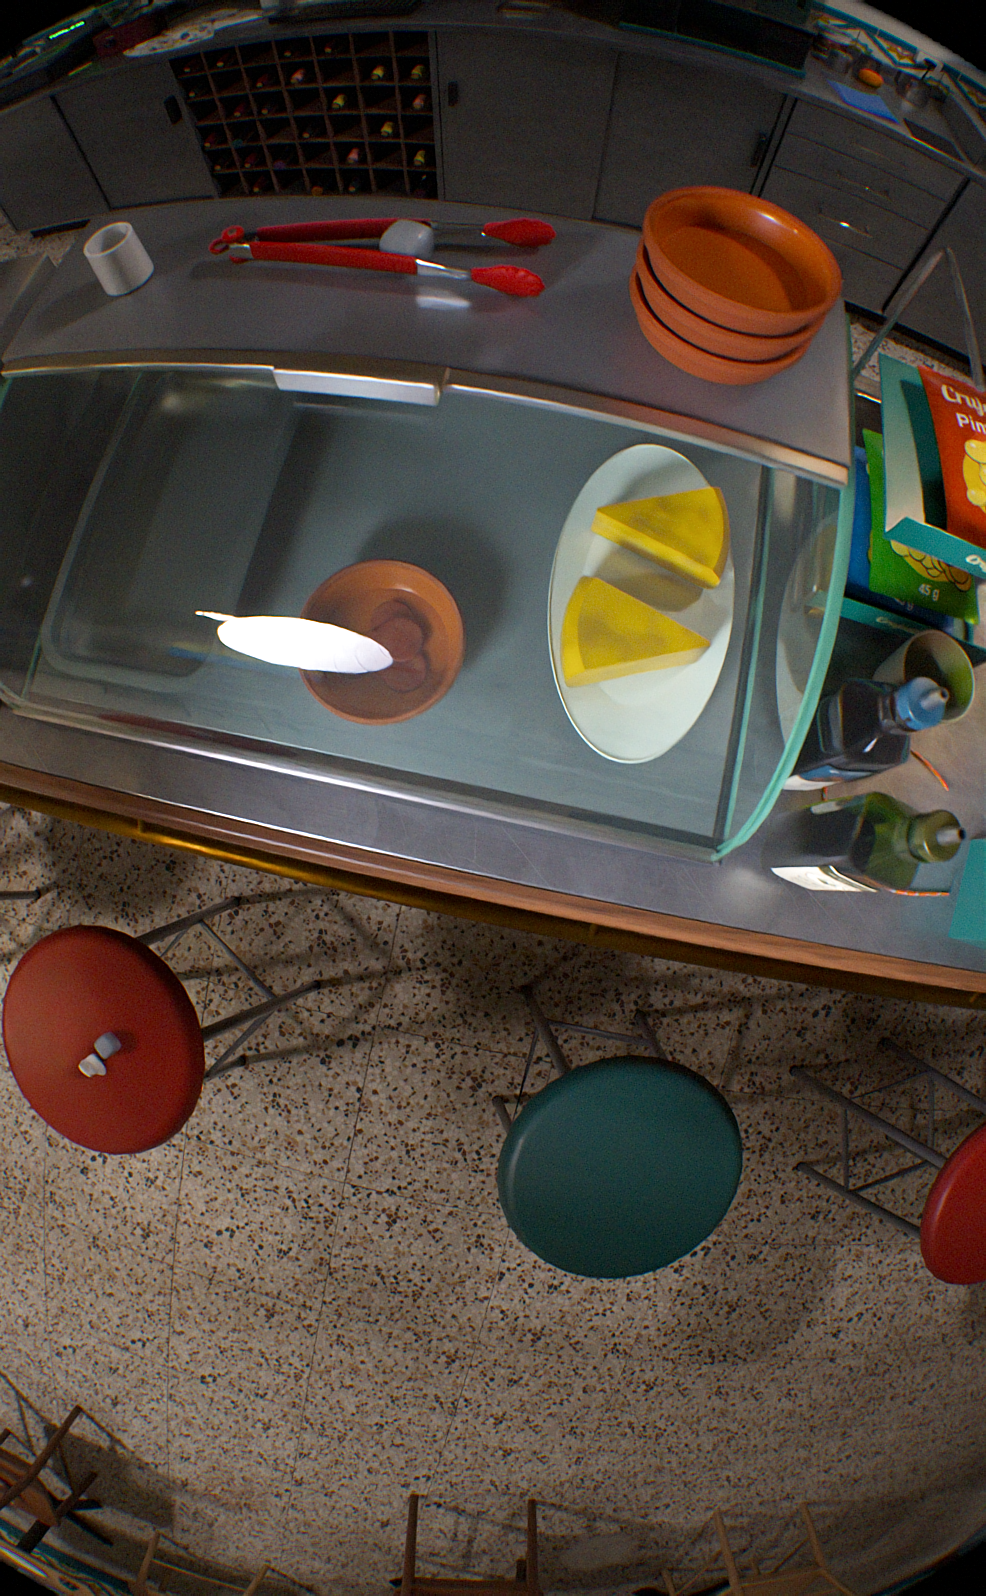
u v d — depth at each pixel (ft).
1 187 4.997
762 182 4.666
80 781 2.308
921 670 2.249
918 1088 5.616
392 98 4.694
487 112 4.546
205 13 3.484
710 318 1.190
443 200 5.882
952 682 2.122
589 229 1.444
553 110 4.403
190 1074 3.262
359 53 3.863
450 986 5.714
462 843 2.285
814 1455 5.272
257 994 5.711
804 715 1.556
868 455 2.094
